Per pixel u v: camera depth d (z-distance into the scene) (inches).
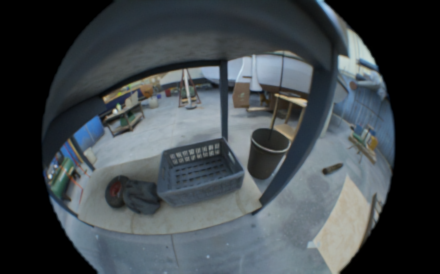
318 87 4.55
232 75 125.58
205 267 11.41
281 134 28.46
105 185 18.16
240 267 11.06
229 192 19.48
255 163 28.29
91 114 10.78
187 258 13.07
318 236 10.96
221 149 26.60
